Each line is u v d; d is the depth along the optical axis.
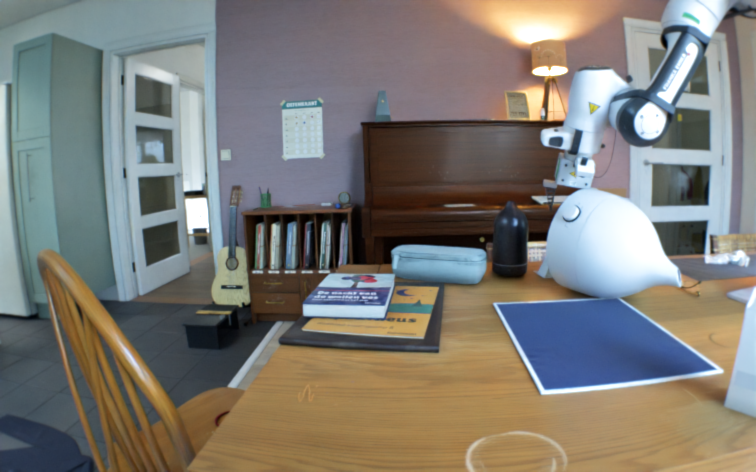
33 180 2.443
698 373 0.435
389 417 0.428
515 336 0.621
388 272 1.070
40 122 2.382
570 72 2.803
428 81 2.859
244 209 3.034
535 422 0.398
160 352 2.226
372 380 0.513
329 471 0.340
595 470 0.310
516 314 0.716
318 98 2.901
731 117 2.755
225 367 2.082
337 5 2.803
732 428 0.319
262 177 2.996
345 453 0.366
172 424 0.479
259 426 0.409
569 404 0.424
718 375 0.425
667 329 0.590
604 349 0.544
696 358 0.474
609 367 0.490
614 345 0.553
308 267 2.700
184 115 7.270
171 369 2.023
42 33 2.885
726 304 0.660
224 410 0.935
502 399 0.450
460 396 0.465
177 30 2.841
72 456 1.205
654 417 0.371
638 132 0.665
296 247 2.730
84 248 2.776
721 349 0.491
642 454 0.318
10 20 2.792
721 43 2.677
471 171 2.557
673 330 0.583
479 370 0.526
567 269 0.757
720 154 2.825
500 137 2.521
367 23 2.815
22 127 2.392
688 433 0.331
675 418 0.361
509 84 2.837
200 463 0.340
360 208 3.001
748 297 0.652
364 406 0.452
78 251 2.704
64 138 2.537
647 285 0.659
